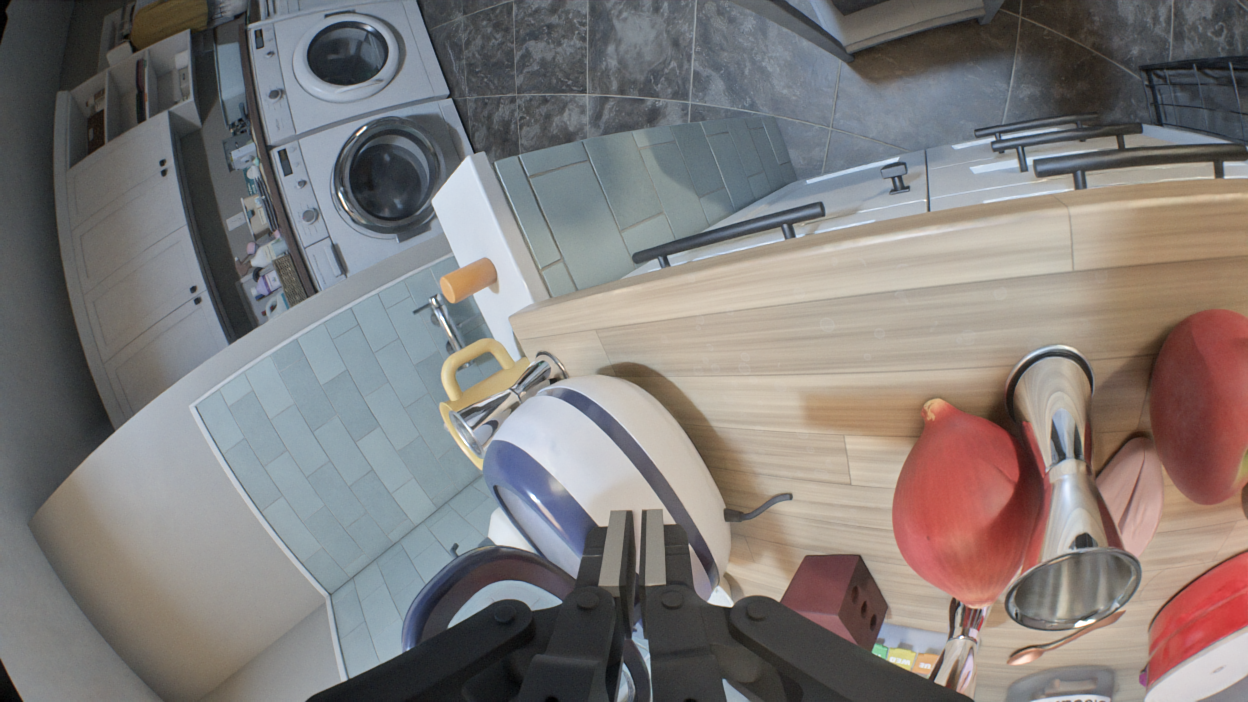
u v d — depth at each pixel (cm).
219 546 62.2
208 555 58.6
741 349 21.9
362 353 103.9
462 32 140.1
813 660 5.6
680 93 103.4
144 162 75.3
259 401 79.3
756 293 19.6
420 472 113.6
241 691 44.4
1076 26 31.0
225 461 68.6
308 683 51.6
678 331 24.2
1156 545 7.2
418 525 110.4
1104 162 10.9
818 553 26.0
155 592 39.6
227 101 88.4
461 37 142.1
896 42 62.7
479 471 128.5
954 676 12.3
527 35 122.2
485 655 6.2
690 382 25.7
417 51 148.3
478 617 7.2
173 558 48.8
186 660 38.8
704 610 7.9
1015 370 12.2
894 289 14.9
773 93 88.1
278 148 106.7
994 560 9.4
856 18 55.8
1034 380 10.9
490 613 7.3
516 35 125.0
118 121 62.2
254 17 89.4
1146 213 5.9
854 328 17.0
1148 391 7.5
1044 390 10.1
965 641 14.1
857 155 83.5
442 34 148.3
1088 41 30.7
